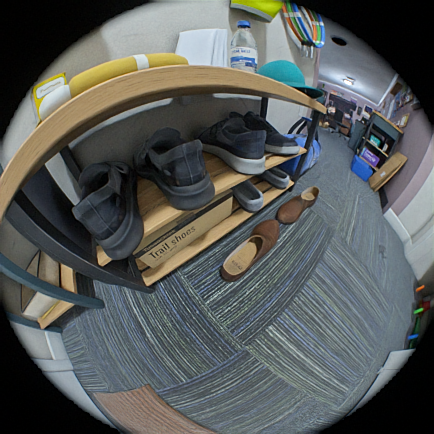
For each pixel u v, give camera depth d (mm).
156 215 210
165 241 295
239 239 459
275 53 211
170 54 68
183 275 385
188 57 128
